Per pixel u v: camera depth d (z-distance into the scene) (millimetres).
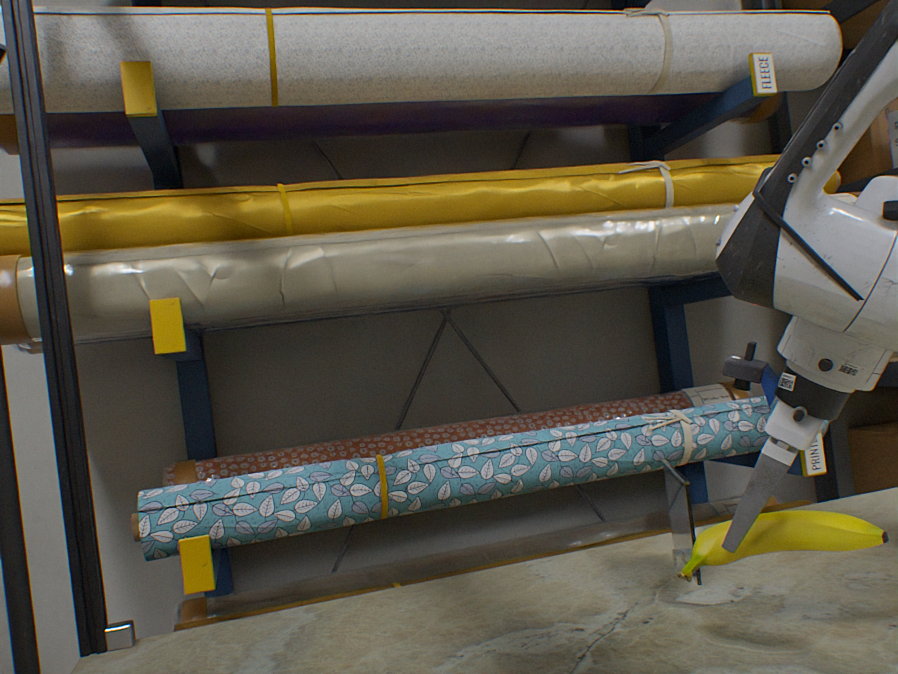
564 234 1220
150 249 1078
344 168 1575
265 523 1093
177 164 1407
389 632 891
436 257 1159
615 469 1250
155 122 1085
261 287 1094
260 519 1090
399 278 1149
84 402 1429
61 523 1410
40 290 941
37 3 1436
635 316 1735
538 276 1221
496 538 1627
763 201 568
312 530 1134
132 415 1450
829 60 1405
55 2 1444
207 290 1073
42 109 967
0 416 612
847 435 1872
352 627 924
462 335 1569
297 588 1300
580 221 1241
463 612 929
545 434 1235
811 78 1424
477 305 1638
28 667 610
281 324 1386
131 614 1435
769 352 1824
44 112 969
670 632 789
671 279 1574
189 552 1039
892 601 798
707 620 809
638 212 1292
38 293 940
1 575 1381
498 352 1646
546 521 1659
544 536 1432
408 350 1594
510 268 1196
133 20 1079
